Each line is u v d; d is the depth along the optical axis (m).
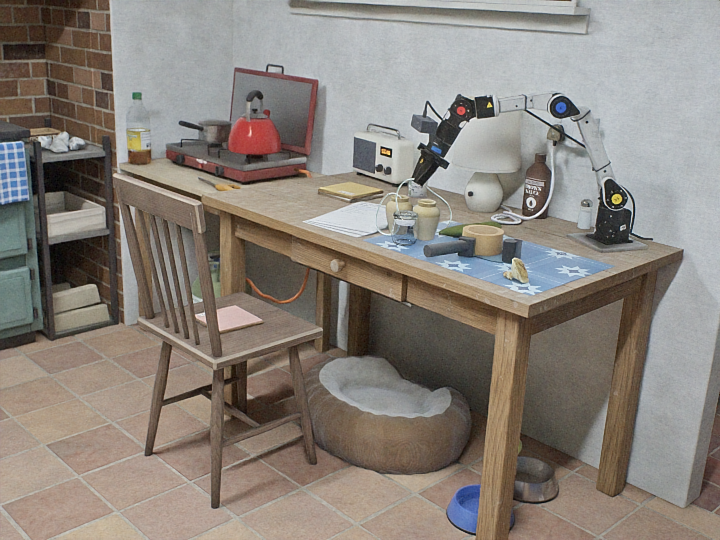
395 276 2.135
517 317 1.876
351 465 2.590
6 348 3.296
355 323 3.168
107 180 3.377
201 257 2.092
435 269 2.013
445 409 2.608
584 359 2.584
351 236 2.257
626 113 2.334
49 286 3.321
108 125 3.358
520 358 1.921
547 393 2.710
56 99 3.653
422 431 2.514
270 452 2.642
